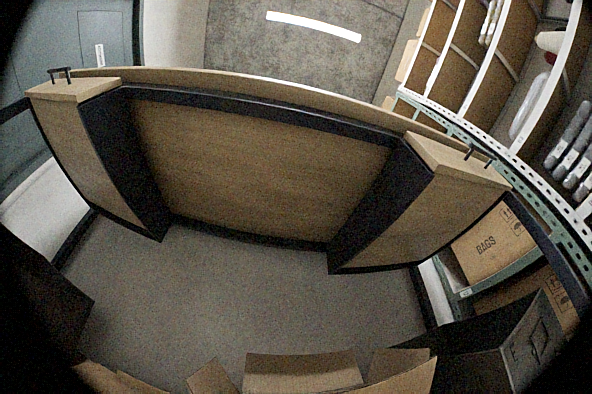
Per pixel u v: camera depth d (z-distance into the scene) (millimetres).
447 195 272
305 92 300
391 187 316
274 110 280
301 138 360
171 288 367
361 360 312
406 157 287
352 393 69
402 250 433
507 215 399
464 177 232
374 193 375
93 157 196
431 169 234
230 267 516
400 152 308
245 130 345
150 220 364
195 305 359
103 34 548
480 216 368
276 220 553
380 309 484
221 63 2324
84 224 300
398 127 345
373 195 377
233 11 1838
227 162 396
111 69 214
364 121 337
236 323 360
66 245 193
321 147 375
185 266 452
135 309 246
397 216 283
